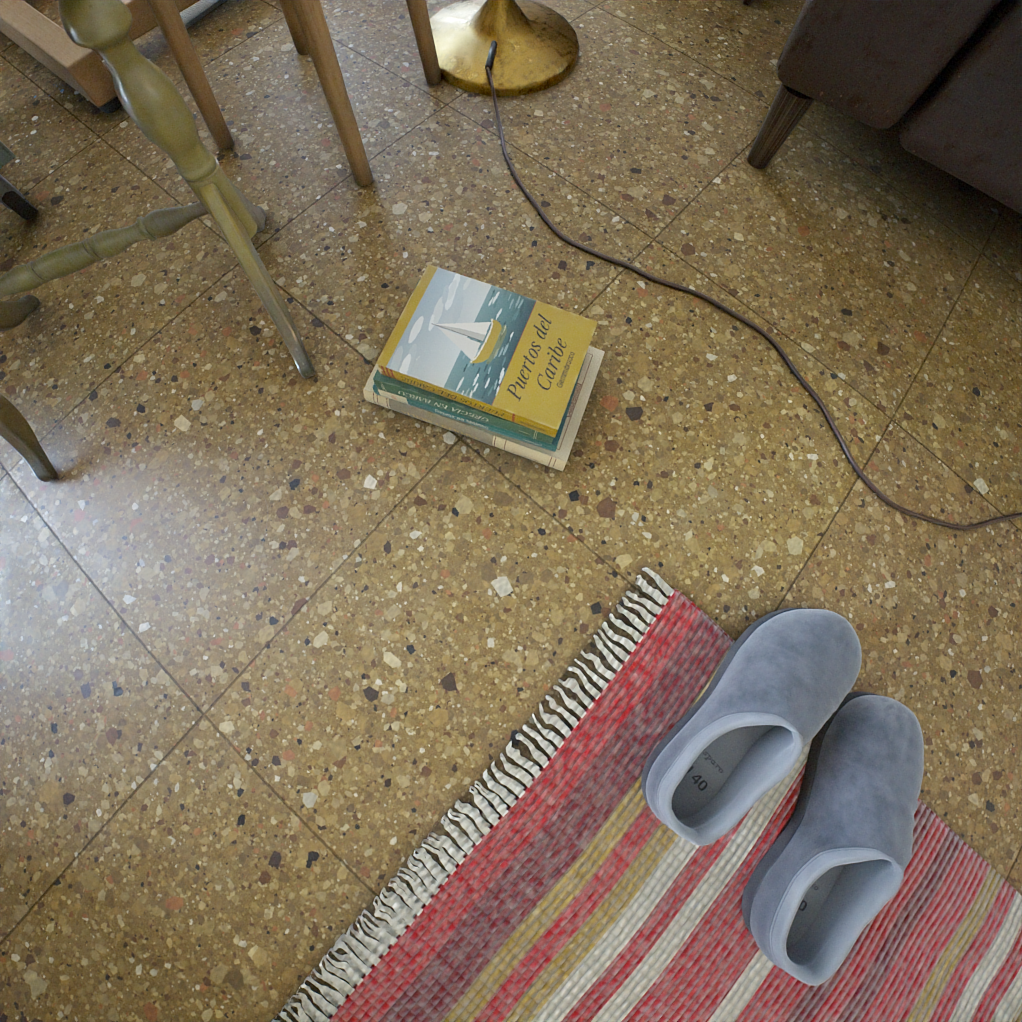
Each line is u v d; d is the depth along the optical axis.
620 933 0.340
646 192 0.527
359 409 0.446
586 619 0.404
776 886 0.320
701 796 0.350
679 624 0.397
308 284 0.480
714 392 0.463
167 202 0.505
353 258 0.490
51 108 0.546
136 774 0.359
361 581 0.406
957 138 0.388
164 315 0.467
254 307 0.471
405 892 0.346
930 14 0.323
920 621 0.412
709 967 0.334
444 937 0.334
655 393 0.461
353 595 0.403
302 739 0.372
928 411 0.469
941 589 0.421
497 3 0.525
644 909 0.344
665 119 0.562
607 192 0.525
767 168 0.548
